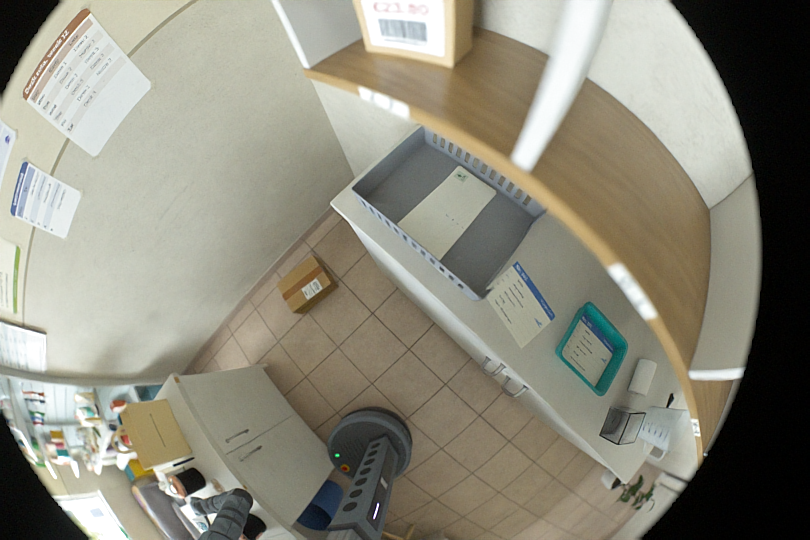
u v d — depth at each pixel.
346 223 1.555
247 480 0.537
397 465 0.861
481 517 0.747
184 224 0.819
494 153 0.161
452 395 1.106
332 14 0.206
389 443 0.884
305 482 0.713
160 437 0.483
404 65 0.217
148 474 1.097
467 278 0.435
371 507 0.435
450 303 0.433
